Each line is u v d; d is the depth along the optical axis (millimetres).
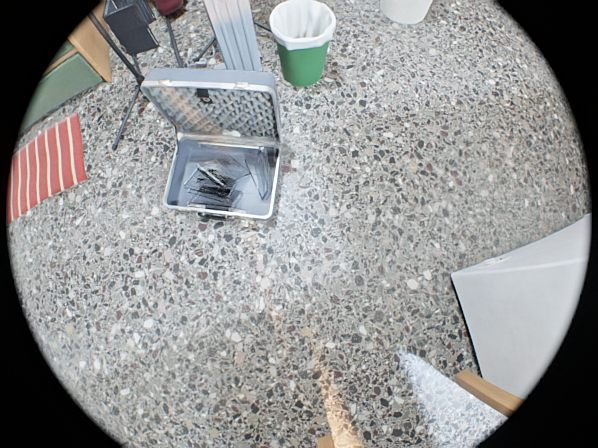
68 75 1086
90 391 939
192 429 916
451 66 1267
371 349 982
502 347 763
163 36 1332
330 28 947
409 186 1124
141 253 1071
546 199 1106
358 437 907
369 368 967
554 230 1073
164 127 1200
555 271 529
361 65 1265
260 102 807
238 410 935
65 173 1147
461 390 937
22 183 1145
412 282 1036
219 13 706
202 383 958
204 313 1017
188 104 862
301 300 1026
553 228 1075
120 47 1326
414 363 967
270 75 758
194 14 1365
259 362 976
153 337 996
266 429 919
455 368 958
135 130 1200
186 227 1094
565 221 1081
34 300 1022
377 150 1162
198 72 762
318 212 1102
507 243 1064
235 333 1000
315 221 1094
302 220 1095
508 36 1336
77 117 1216
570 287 483
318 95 1226
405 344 984
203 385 956
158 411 930
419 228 1083
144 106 1229
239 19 758
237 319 1012
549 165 1144
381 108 1209
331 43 1298
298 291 1033
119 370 965
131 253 1071
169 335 998
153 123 1206
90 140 1194
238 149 1129
